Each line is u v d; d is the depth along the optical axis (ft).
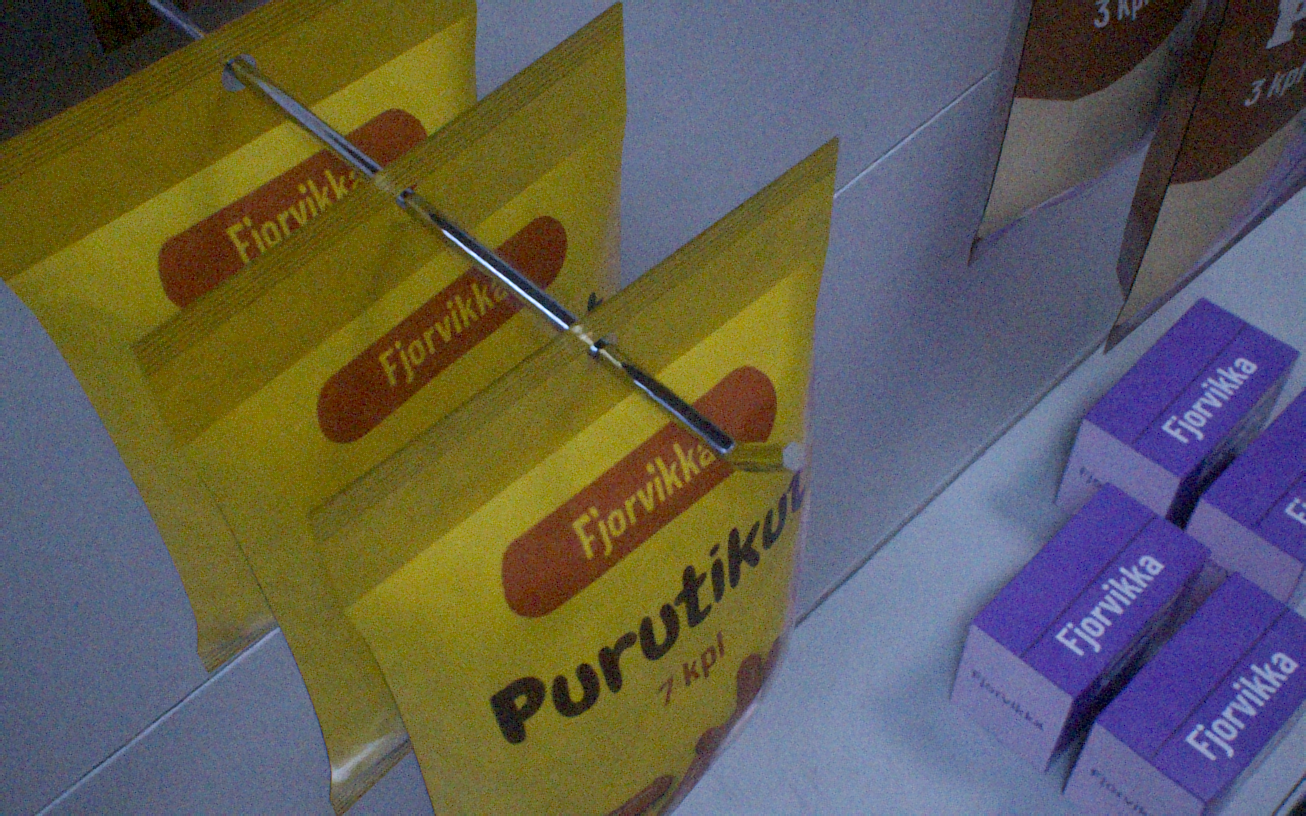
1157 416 3.255
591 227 1.165
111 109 1.039
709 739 1.202
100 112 1.034
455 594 0.936
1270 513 3.108
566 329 0.893
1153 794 2.850
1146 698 2.876
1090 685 2.913
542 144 1.089
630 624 1.038
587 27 1.056
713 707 1.179
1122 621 2.971
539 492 0.958
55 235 1.069
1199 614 2.977
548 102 1.068
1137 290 1.639
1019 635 2.958
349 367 1.040
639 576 1.023
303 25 1.110
